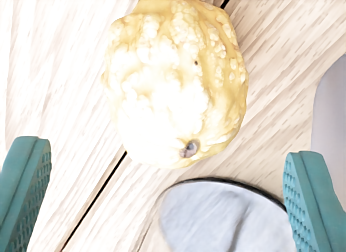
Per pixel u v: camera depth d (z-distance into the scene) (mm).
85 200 403
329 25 264
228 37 249
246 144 324
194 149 250
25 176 176
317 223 164
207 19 248
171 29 236
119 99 243
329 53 273
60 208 418
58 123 362
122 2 291
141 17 245
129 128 243
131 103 236
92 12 301
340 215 166
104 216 408
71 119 356
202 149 252
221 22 250
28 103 360
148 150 246
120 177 376
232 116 251
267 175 334
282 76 289
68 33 315
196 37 235
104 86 251
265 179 337
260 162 330
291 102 297
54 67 334
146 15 240
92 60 321
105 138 357
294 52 278
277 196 342
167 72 233
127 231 410
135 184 376
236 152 331
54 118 361
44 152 191
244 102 258
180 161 252
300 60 280
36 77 343
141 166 363
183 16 238
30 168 179
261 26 275
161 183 367
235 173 341
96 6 298
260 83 296
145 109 234
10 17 321
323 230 161
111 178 386
